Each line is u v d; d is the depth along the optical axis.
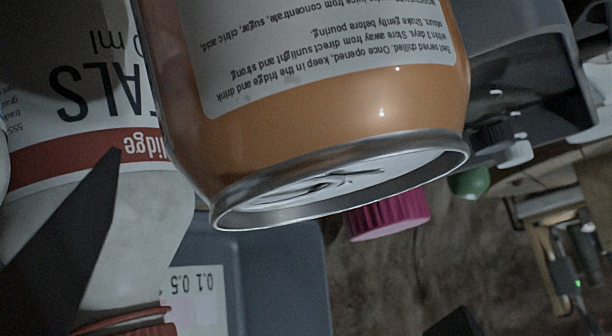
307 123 0.140
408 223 0.355
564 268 2.268
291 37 0.140
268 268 0.594
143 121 0.245
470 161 0.550
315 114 0.140
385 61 0.141
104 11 0.250
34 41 0.240
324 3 0.141
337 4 0.142
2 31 0.242
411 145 0.144
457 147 0.152
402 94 0.144
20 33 0.240
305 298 0.580
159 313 0.246
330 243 2.553
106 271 0.236
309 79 0.139
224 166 0.148
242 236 0.598
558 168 1.749
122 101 0.242
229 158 0.146
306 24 0.140
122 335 0.235
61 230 0.093
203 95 0.145
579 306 2.704
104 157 0.108
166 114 0.155
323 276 0.577
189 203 0.254
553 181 1.980
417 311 3.192
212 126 0.145
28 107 0.235
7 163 0.174
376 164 0.162
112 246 0.234
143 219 0.237
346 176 0.161
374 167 0.164
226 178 0.149
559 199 2.260
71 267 0.089
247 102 0.141
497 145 0.432
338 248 2.656
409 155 0.162
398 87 0.143
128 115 0.242
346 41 0.140
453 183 0.599
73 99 0.236
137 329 0.237
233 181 0.149
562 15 0.288
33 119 0.234
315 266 0.581
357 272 2.765
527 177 1.762
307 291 0.580
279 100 0.139
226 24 0.143
